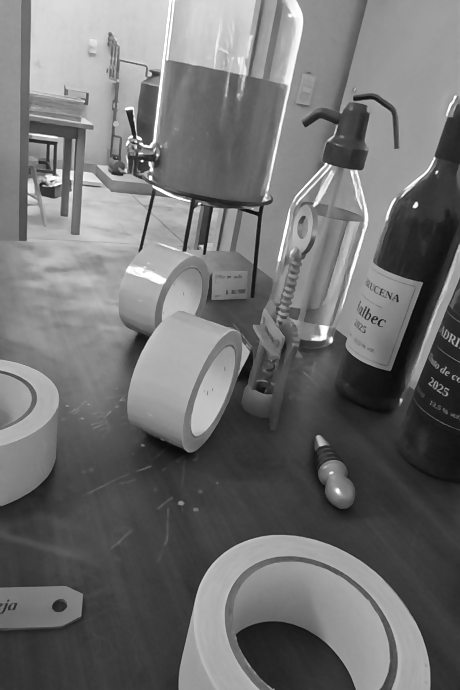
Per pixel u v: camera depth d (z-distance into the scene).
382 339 0.520
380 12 2.166
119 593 0.308
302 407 0.533
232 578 0.270
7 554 0.317
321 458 0.434
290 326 0.452
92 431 0.436
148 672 0.271
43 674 0.260
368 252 2.348
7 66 1.875
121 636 0.285
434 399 0.448
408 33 2.073
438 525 0.412
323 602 0.296
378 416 0.545
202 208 3.295
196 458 0.430
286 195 2.593
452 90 1.951
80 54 5.237
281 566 0.288
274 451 0.458
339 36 2.327
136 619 0.295
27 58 1.888
